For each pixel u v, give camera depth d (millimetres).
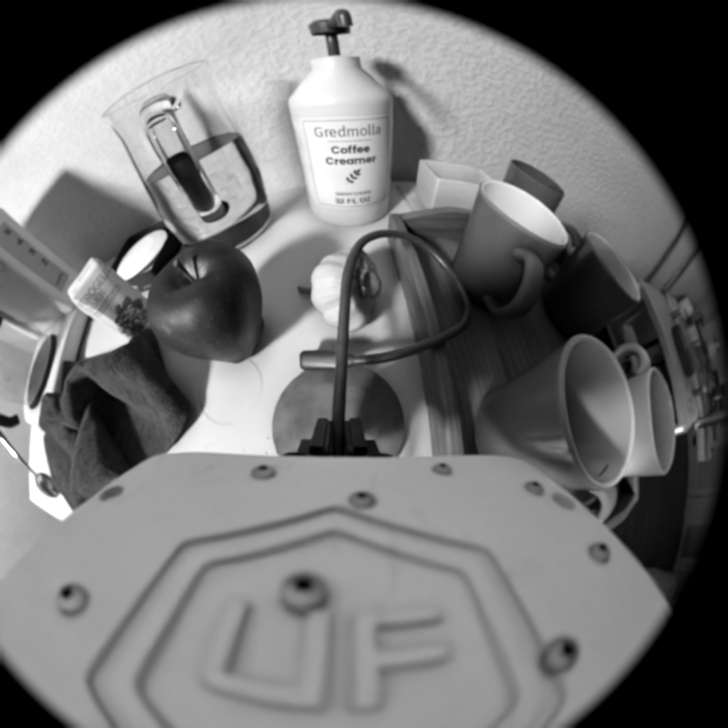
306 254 213
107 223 229
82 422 162
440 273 180
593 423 84
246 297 129
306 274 206
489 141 141
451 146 170
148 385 155
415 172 227
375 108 88
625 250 169
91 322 251
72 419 156
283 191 252
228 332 128
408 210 216
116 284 147
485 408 135
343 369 127
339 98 80
